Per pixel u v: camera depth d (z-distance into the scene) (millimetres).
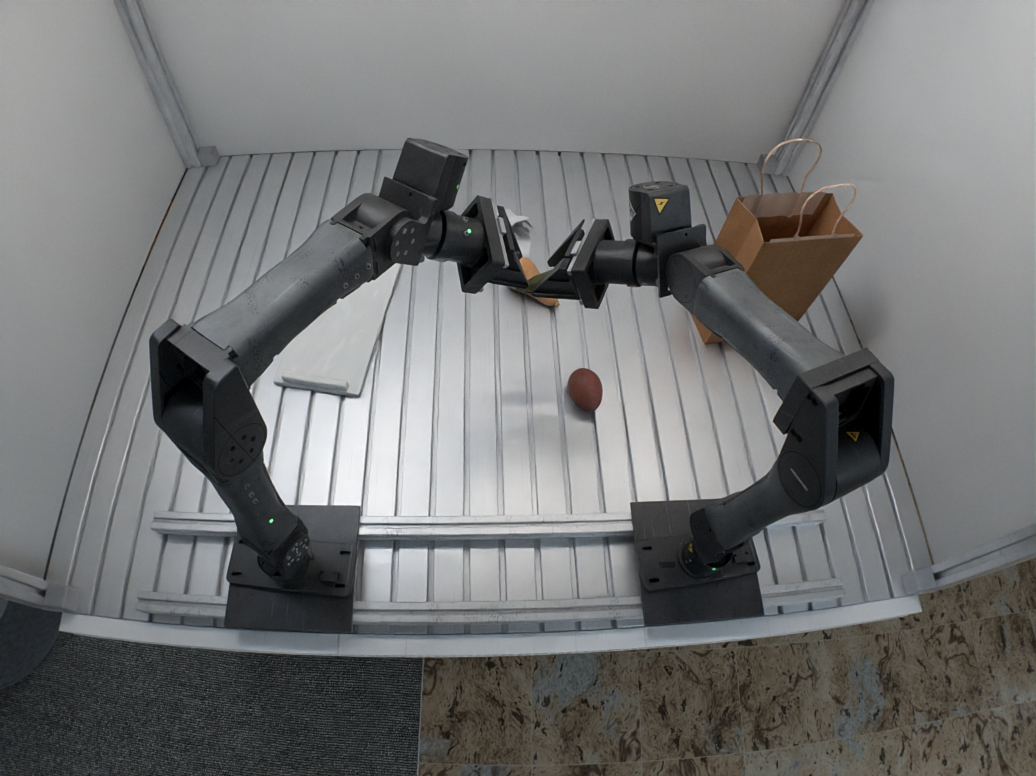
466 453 933
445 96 1181
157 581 791
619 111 1225
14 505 713
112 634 737
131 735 1321
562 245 771
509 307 1074
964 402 798
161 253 1110
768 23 1024
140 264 1080
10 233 702
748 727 1433
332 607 752
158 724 1347
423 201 563
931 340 875
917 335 910
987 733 1394
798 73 1121
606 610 776
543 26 1046
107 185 943
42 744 1270
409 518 830
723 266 588
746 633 794
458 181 596
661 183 646
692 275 585
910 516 893
